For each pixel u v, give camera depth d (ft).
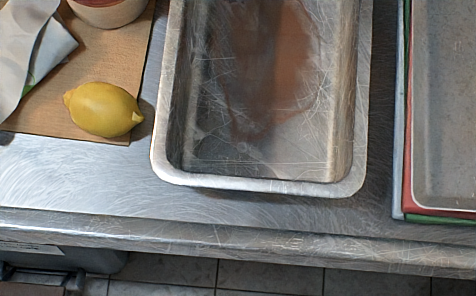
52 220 2.284
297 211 2.316
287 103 2.405
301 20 2.491
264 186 2.118
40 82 2.430
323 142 2.379
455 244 2.263
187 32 2.342
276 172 2.350
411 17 2.354
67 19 2.496
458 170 2.193
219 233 2.270
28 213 2.291
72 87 2.424
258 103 2.418
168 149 2.165
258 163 2.359
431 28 2.328
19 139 2.389
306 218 2.309
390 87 2.436
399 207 2.267
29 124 2.387
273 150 2.371
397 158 2.315
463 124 2.235
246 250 2.264
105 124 2.246
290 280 5.207
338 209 2.317
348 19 2.402
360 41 2.249
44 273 5.232
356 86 2.206
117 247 2.386
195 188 2.339
